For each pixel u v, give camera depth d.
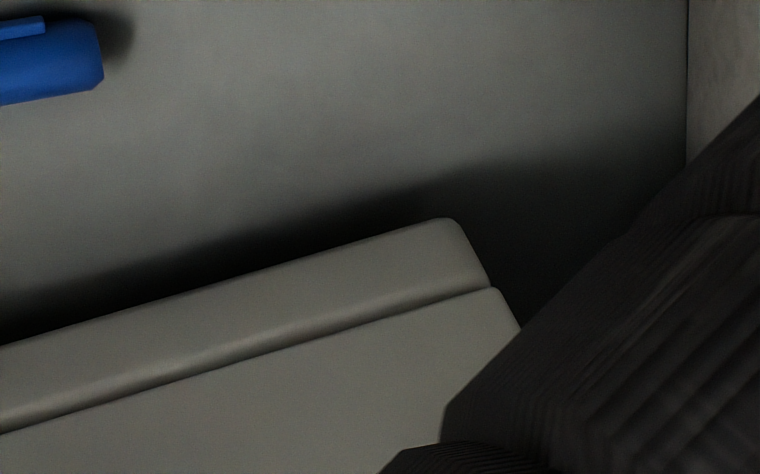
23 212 0.355
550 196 0.401
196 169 0.362
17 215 0.355
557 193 0.401
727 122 0.371
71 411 0.338
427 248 0.360
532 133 0.386
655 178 0.408
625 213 0.413
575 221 0.409
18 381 0.344
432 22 0.356
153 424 0.329
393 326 0.342
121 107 0.345
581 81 0.380
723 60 0.362
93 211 0.361
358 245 0.364
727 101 0.367
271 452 0.318
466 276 0.352
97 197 0.359
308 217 0.381
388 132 0.372
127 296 0.380
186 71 0.344
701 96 0.382
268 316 0.349
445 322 0.341
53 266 0.367
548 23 0.366
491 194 0.394
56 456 0.325
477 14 0.358
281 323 0.347
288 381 0.333
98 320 0.356
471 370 0.329
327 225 0.384
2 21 0.317
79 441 0.328
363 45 0.354
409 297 0.350
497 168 0.389
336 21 0.348
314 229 0.384
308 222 0.382
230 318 0.350
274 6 0.341
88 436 0.328
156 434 0.326
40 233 0.360
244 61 0.347
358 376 0.332
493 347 0.333
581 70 0.378
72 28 0.319
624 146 0.397
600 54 0.376
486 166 0.388
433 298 0.350
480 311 0.342
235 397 0.332
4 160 0.345
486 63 0.368
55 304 0.375
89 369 0.344
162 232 0.371
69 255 0.367
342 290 0.353
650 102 0.391
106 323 0.354
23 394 0.340
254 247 0.382
